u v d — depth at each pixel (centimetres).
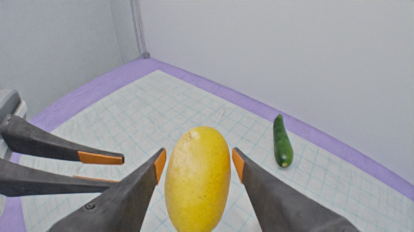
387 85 25.5
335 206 28.0
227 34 53.0
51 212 24.0
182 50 72.7
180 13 60.6
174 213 9.1
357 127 37.2
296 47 40.1
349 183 31.8
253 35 47.0
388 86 25.3
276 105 55.5
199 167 10.0
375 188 28.4
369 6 20.1
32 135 6.4
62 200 27.6
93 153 8.9
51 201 26.3
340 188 31.3
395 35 18.3
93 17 102.5
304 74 42.7
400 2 12.8
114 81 73.2
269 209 5.3
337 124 42.1
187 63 75.4
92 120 51.2
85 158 8.8
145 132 47.5
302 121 51.2
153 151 42.2
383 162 33.1
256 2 39.9
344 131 41.2
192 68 75.0
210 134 11.7
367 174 32.6
